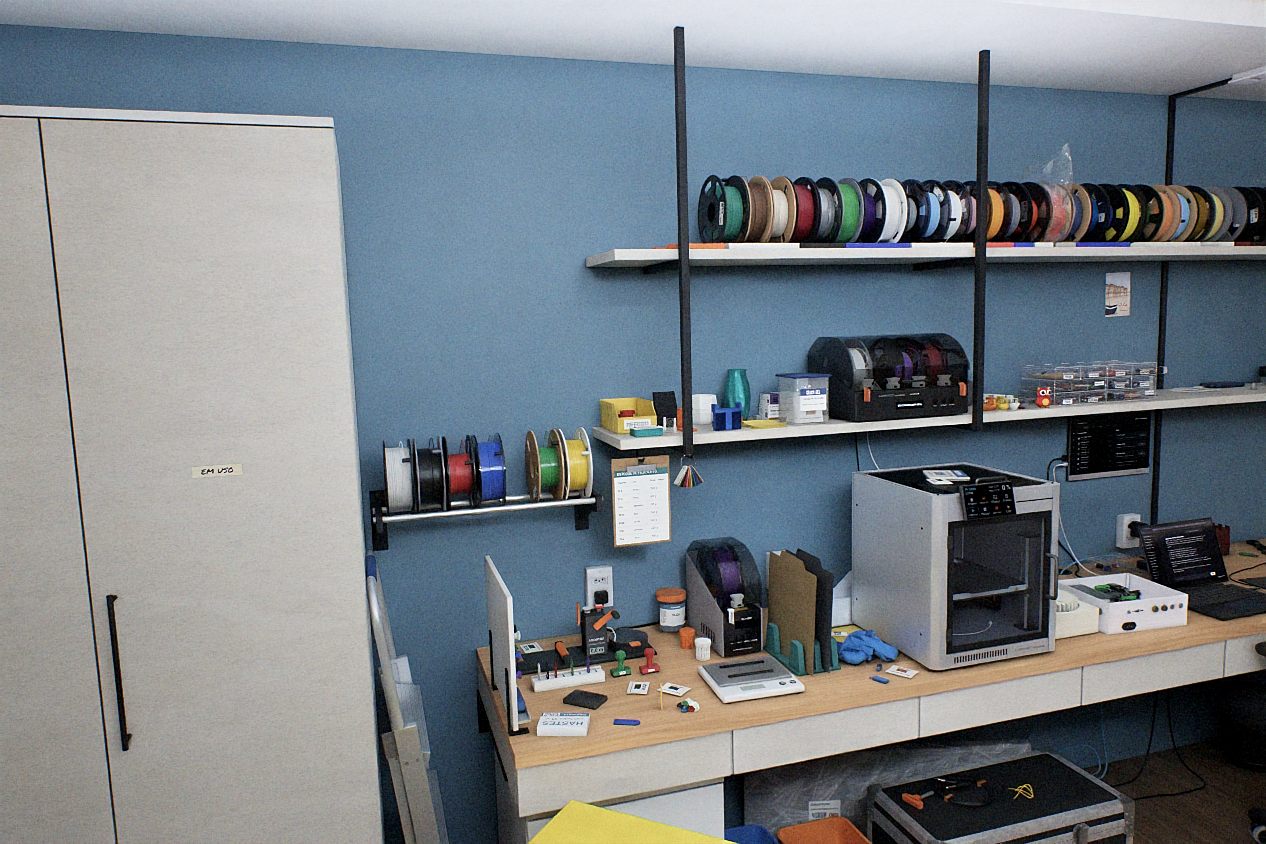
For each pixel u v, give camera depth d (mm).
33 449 1597
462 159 2300
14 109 1534
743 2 1970
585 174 2402
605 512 2524
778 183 2388
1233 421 3225
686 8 1998
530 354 2409
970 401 2740
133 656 1685
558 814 1797
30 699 1639
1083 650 2304
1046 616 2257
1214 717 3358
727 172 2526
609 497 2523
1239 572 2925
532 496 2326
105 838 1704
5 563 1603
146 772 1714
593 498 2299
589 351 2459
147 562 1675
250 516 1722
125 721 1660
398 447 2207
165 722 1715
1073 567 3035
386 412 2310
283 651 1768
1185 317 3102
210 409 1679
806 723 2051
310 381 1728
